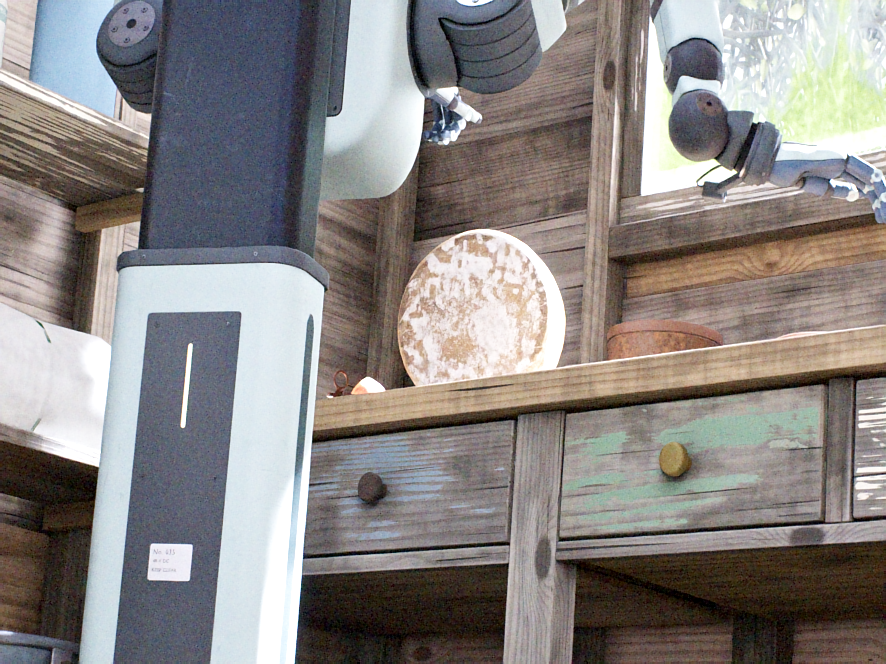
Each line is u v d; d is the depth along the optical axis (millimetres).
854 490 2303
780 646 2905
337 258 3548
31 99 2683
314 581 2906
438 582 2826
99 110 2893
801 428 2362
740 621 2940
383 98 2342
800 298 3102
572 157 3441
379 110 2341
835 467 2326
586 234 3326
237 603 2112
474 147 3581
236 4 2287
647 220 3254
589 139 3424
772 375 2370
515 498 2606
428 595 2938
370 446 2778
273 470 2144
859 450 2309
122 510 2177
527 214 3483
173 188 2261
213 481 2148
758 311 3146
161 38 2315
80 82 2880
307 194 2245
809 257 3112
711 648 3078
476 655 3355
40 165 2917
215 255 2206
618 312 3297
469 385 2653
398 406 2723
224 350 2178
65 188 3000
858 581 2560
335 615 3193
